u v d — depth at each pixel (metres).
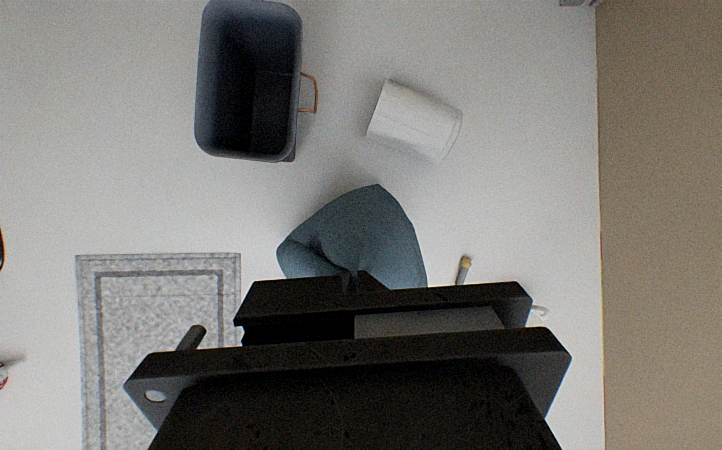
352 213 0.228
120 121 0.466
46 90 0.454
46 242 0.466
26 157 0.457
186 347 0.072
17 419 0.476
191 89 0.472
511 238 0.532
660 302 0.451
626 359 0.514
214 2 0.340
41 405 0.478
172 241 0.482
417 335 0.065
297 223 0.498
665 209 0.435
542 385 0.064
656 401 0.468
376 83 0.497
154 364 0.063
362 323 0.073
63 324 0.475
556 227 0.538
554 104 0.526
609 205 0.525
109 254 0.475
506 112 0.519
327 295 0.080
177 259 0.480
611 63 0.501
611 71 0.502
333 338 0.080
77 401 0.483
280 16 0.355
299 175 0.494
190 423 0.054
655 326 0.461
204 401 0.058
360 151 0.501
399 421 0.052
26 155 0.457
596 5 0.517
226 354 0.064
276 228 0.495
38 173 0.460
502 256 0.533
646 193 0.460
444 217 0.519
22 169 0.457
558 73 0.523
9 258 0.462
